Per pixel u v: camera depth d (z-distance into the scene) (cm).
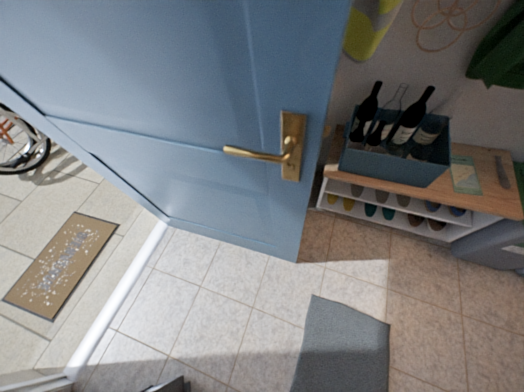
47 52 41.1
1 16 37.2
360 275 124.1
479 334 108.3
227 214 89.6
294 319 116.2
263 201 69.0
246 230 101.2
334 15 23.2
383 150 95.3
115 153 70.1
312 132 37.4
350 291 120.6
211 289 126.6
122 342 118.0
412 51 83.8
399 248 129.7
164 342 116.2
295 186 54.1
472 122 98.6
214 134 46.4
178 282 130.1
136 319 122.6
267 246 114.2
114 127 57.7
